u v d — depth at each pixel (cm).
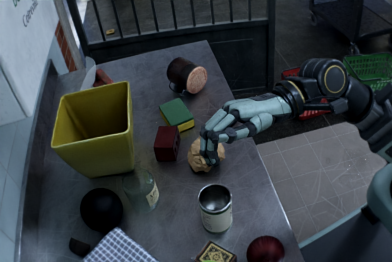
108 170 81.7
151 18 342.0
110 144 72.8
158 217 74.6
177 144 87.2
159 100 103.3
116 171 82.9
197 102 100.7
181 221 73.3
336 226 132.3
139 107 102.1
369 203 87.5
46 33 69.4
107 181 83.3
